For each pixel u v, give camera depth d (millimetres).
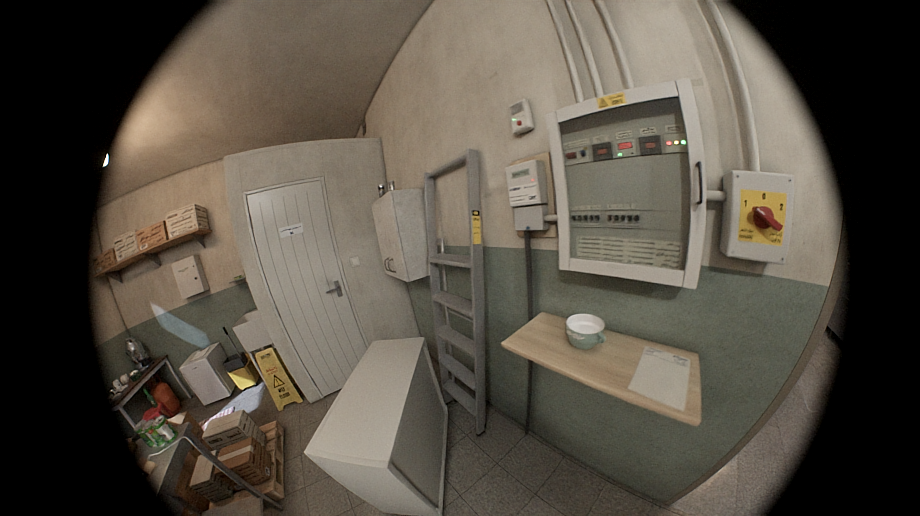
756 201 160
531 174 589
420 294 1805
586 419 755
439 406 1239
